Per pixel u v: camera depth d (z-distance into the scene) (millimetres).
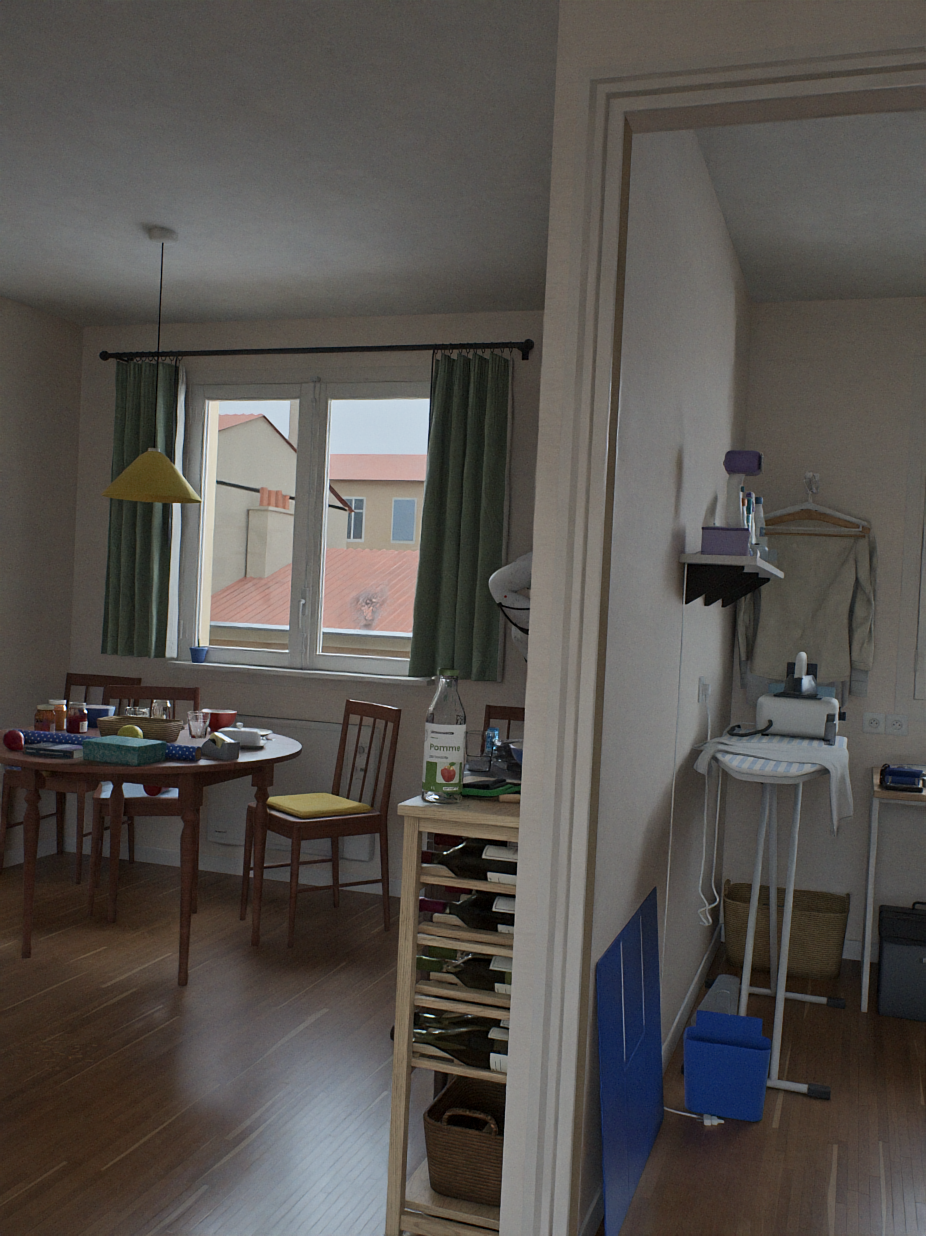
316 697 5123
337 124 2988
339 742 4750
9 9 2466
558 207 1938
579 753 1927
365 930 4470
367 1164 2635
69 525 5483
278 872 5177
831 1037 3570
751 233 3690
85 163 3353
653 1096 2817
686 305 2947
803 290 4308
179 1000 3620
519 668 4823
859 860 4396
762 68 1808
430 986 2414
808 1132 2906
